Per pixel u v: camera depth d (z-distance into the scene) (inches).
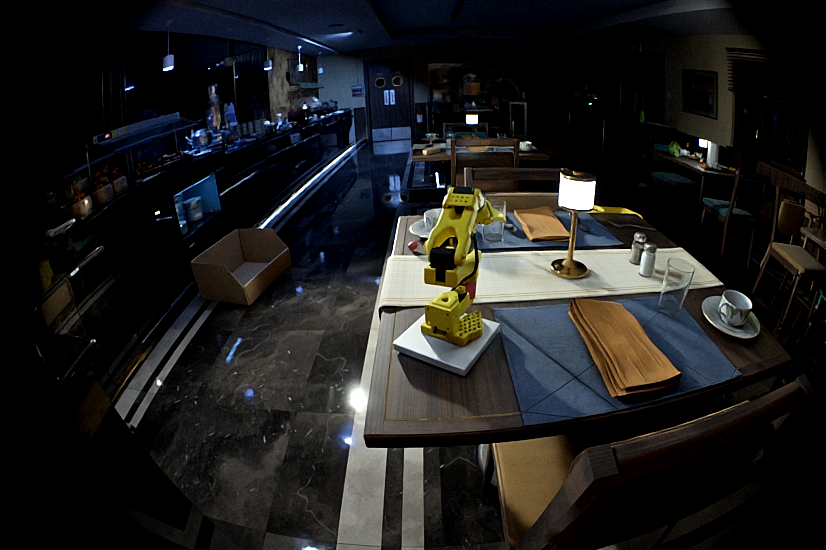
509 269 35.37
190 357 68.18
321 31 184.33
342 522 39.45
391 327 27.95
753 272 92.39
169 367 64.57
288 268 105.05
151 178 68.93
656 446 11.47
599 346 23.34
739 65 98.10
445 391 21.96
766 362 19.92
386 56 299.32
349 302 87.53
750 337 21.95
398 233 44.47
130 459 14.82
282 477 45.09
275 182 156.77
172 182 79.73
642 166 177.98
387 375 23.34
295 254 113.72
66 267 41.17
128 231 62.29
